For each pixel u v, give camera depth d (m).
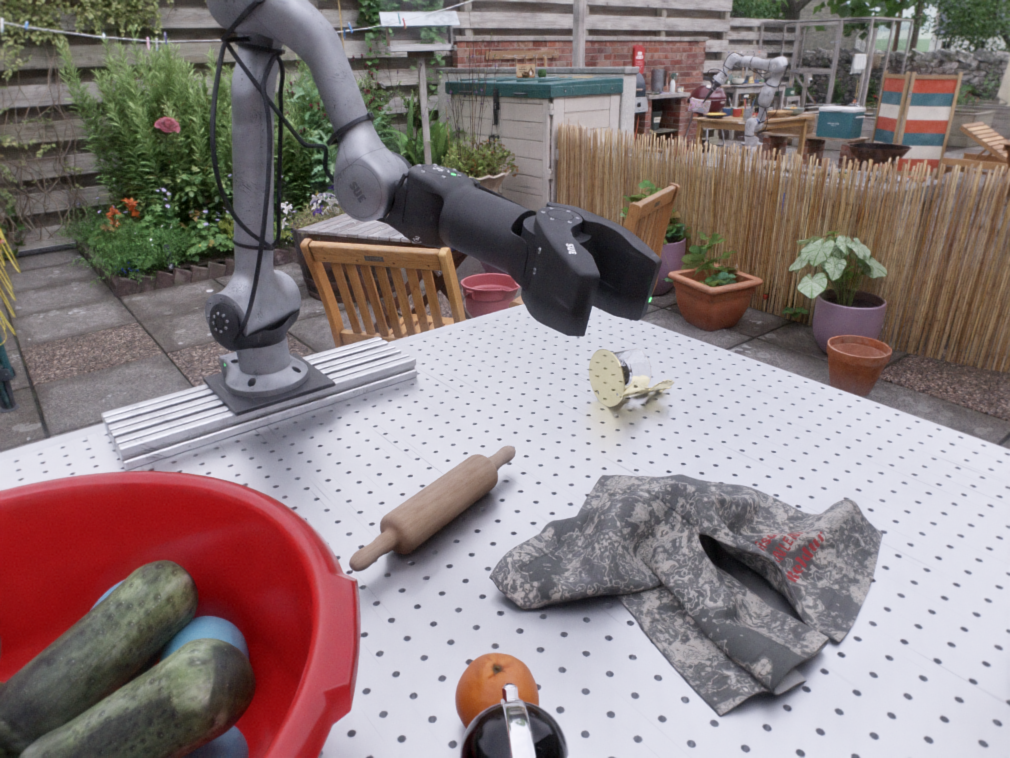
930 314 3.153
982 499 0.694
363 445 0.821
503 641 0.541
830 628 0.539
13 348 3.590
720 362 1.019
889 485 0.721
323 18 0.671
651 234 2.673
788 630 0.528
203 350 3.500
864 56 11.298
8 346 3.618
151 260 4.316
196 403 0.865
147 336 3.701
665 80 8.553
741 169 3.689
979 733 0.454
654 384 0.956
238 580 0.510
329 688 0.337
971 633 0.534
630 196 4.425
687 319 3.685
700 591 0.552
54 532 0.509
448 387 0.961
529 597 0.569
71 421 2.824
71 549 0.516
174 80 4.787
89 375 3.244
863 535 0.632
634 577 0.577
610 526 0.596
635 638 0.540
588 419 0.868
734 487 0.715
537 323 1.183
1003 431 2.591
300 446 0.822
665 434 0.830
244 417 0.847
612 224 0.633
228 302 0.809
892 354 3.272
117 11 5.033
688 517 0.607
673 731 0.464
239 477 0.763
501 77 5.810
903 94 7.140
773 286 3.738
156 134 4.884
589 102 5.035
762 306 3.927
